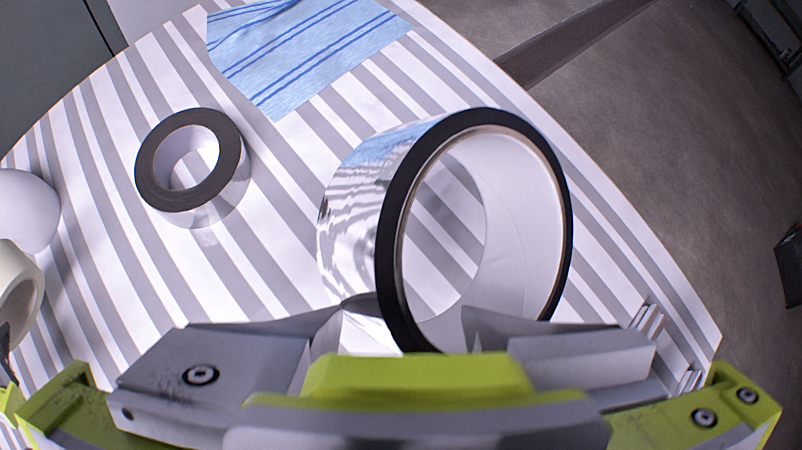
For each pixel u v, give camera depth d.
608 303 0.404
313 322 0.108
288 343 0.083
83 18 0.491
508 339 0.091
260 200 0.394
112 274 0.342
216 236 0.374
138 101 0.417
